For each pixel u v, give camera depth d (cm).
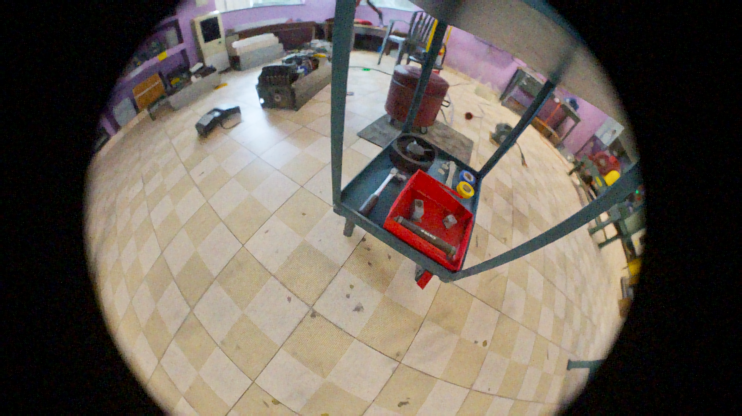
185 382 19.8
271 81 76.0
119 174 48.1
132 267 30.6
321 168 68.2
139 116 82.9
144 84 67.0
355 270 50.0
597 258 70.7
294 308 41.8
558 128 182.5
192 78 87.1
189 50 92.4
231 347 31.9
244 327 36.0
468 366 36.7
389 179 48.8
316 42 135.7
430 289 49.5
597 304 46.8
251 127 78.8
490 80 217.9
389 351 39.0
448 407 29.1
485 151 98.5
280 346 35.6
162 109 96.2
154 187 50.8
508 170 93.3
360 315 43.5
